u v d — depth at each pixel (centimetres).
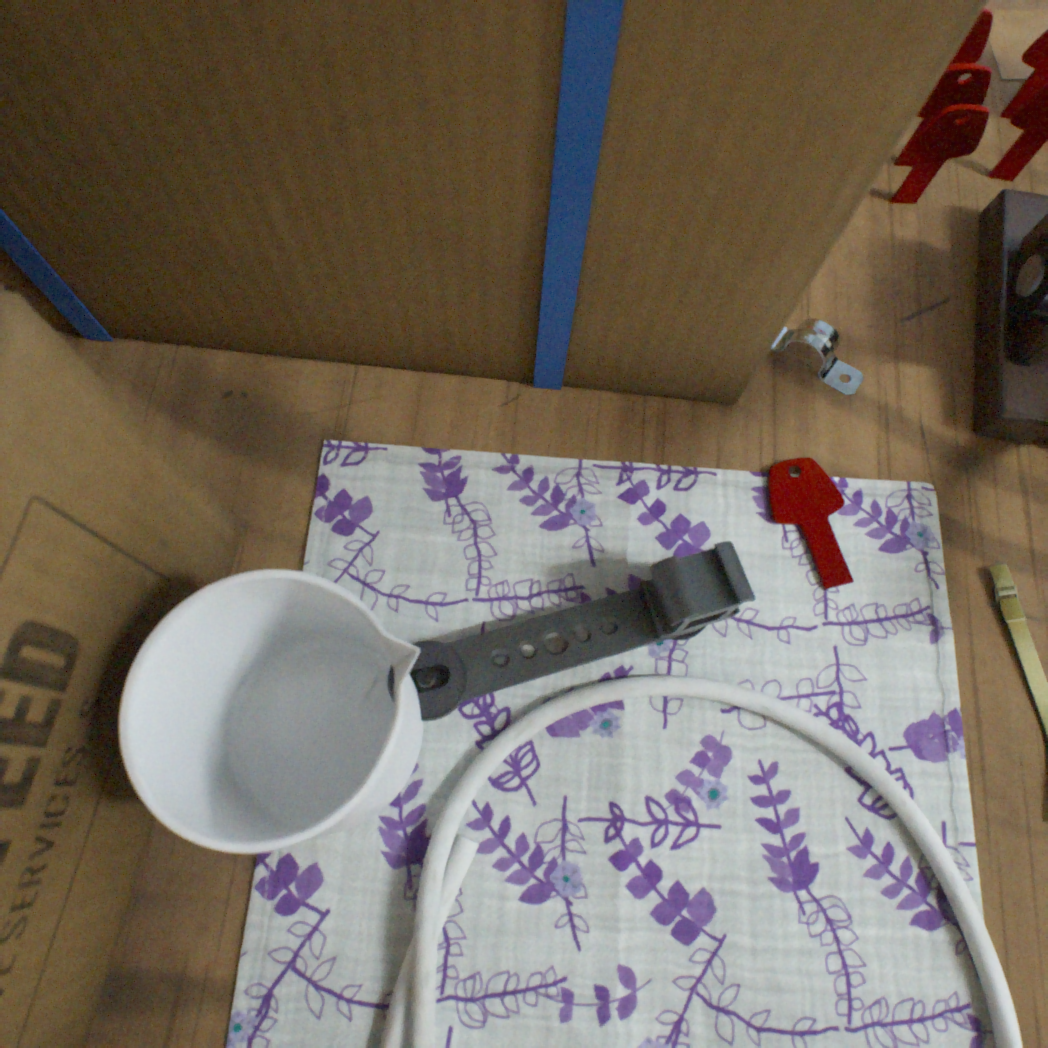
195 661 24.1
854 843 28.6
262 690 29.1
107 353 33.9
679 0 17.1
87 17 19.0
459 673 28.5
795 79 18.7
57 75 20.8
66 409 18.8
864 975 27.2
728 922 27.6
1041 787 29.5
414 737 25.7
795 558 31.9
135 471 22.4
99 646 22.1
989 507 33.1
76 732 21.8
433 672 27.8
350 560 31.3
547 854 28.1
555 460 33.0
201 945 26.9
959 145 34.6
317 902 27.3
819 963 27.3
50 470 18.6
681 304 27.6
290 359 34.2
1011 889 28.4
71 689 21.1
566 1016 26.5
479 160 22.1
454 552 31.5
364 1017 26.2
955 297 36.4
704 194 22.5
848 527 32.4
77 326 33.1
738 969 27.1
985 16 34.7
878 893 28.0
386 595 30.8
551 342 30.5
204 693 25.7
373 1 17.9
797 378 34.8
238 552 31.3
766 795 28.9
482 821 28.3
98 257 28.4
